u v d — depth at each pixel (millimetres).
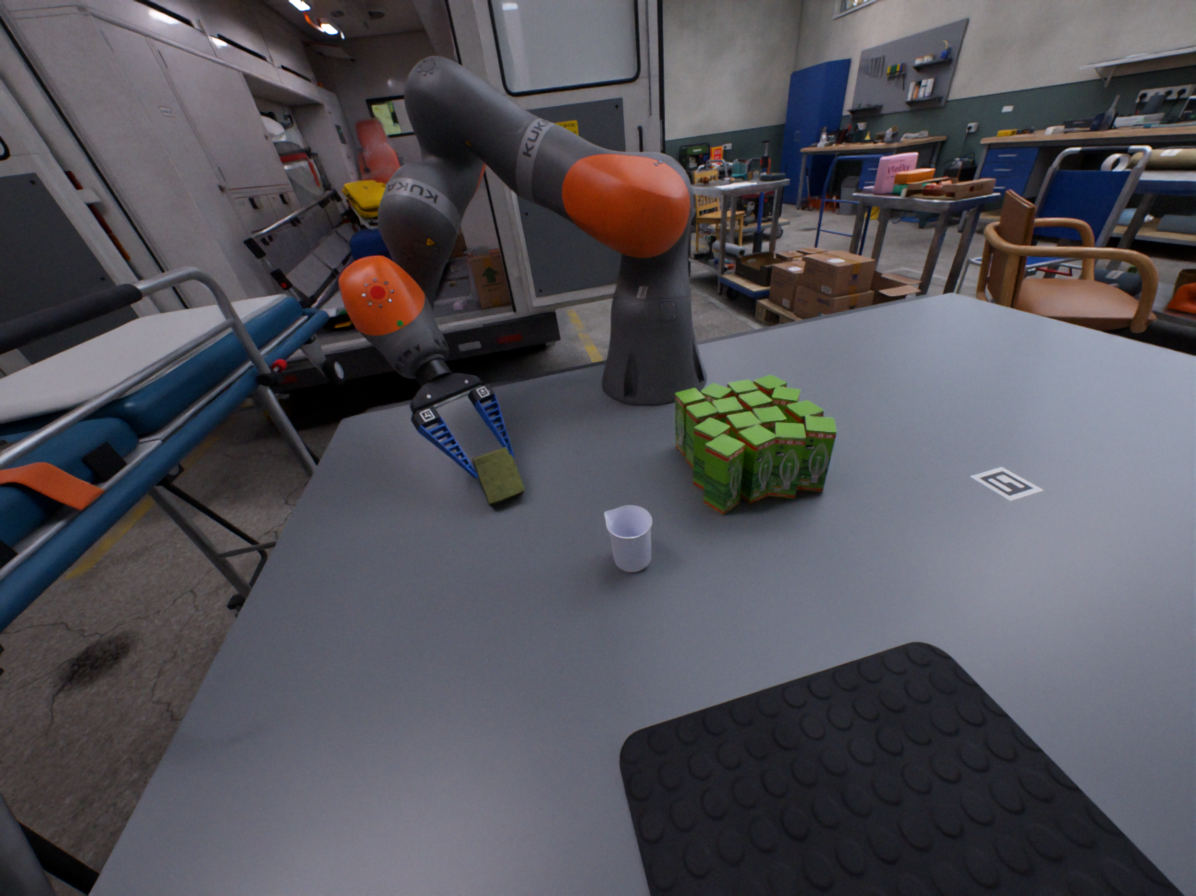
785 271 2976
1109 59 3895
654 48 1865
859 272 2513
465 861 343
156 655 1448
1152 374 788
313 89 3707
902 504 599
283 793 397
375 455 869
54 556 489
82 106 1733
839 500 619
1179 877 294
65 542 504
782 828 336
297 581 611
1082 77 4091
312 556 649
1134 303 1713
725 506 613
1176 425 667
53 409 662
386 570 609
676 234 748
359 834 365
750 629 475
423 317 728
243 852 364
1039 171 4115
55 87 1690
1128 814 322
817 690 414
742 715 404
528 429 883
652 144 2053
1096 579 476
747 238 5915
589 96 1908
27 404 665
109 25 1696
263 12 3060
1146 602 449
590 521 642
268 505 2079
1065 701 385
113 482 610
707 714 408
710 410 656
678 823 345
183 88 2050
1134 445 642
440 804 376
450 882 334
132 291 625
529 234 2148
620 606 517
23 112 1633
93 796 1115
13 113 1616
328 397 3072
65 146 1735
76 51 1654
